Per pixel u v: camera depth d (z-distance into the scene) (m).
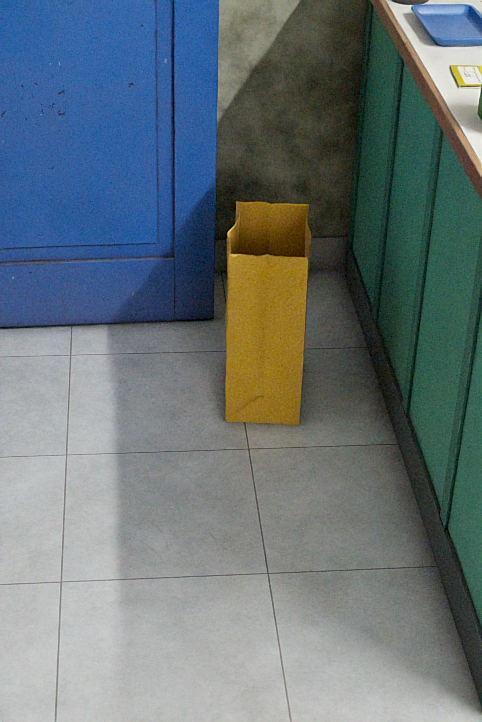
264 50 3.139
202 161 3.004
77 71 2.851
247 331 2.751
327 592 2.435
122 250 3.120
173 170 3.019
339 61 3.172
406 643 2.328
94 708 2.182
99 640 2.315
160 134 2.965
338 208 3.397
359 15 3.111
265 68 3.165
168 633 2.334
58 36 2.802
